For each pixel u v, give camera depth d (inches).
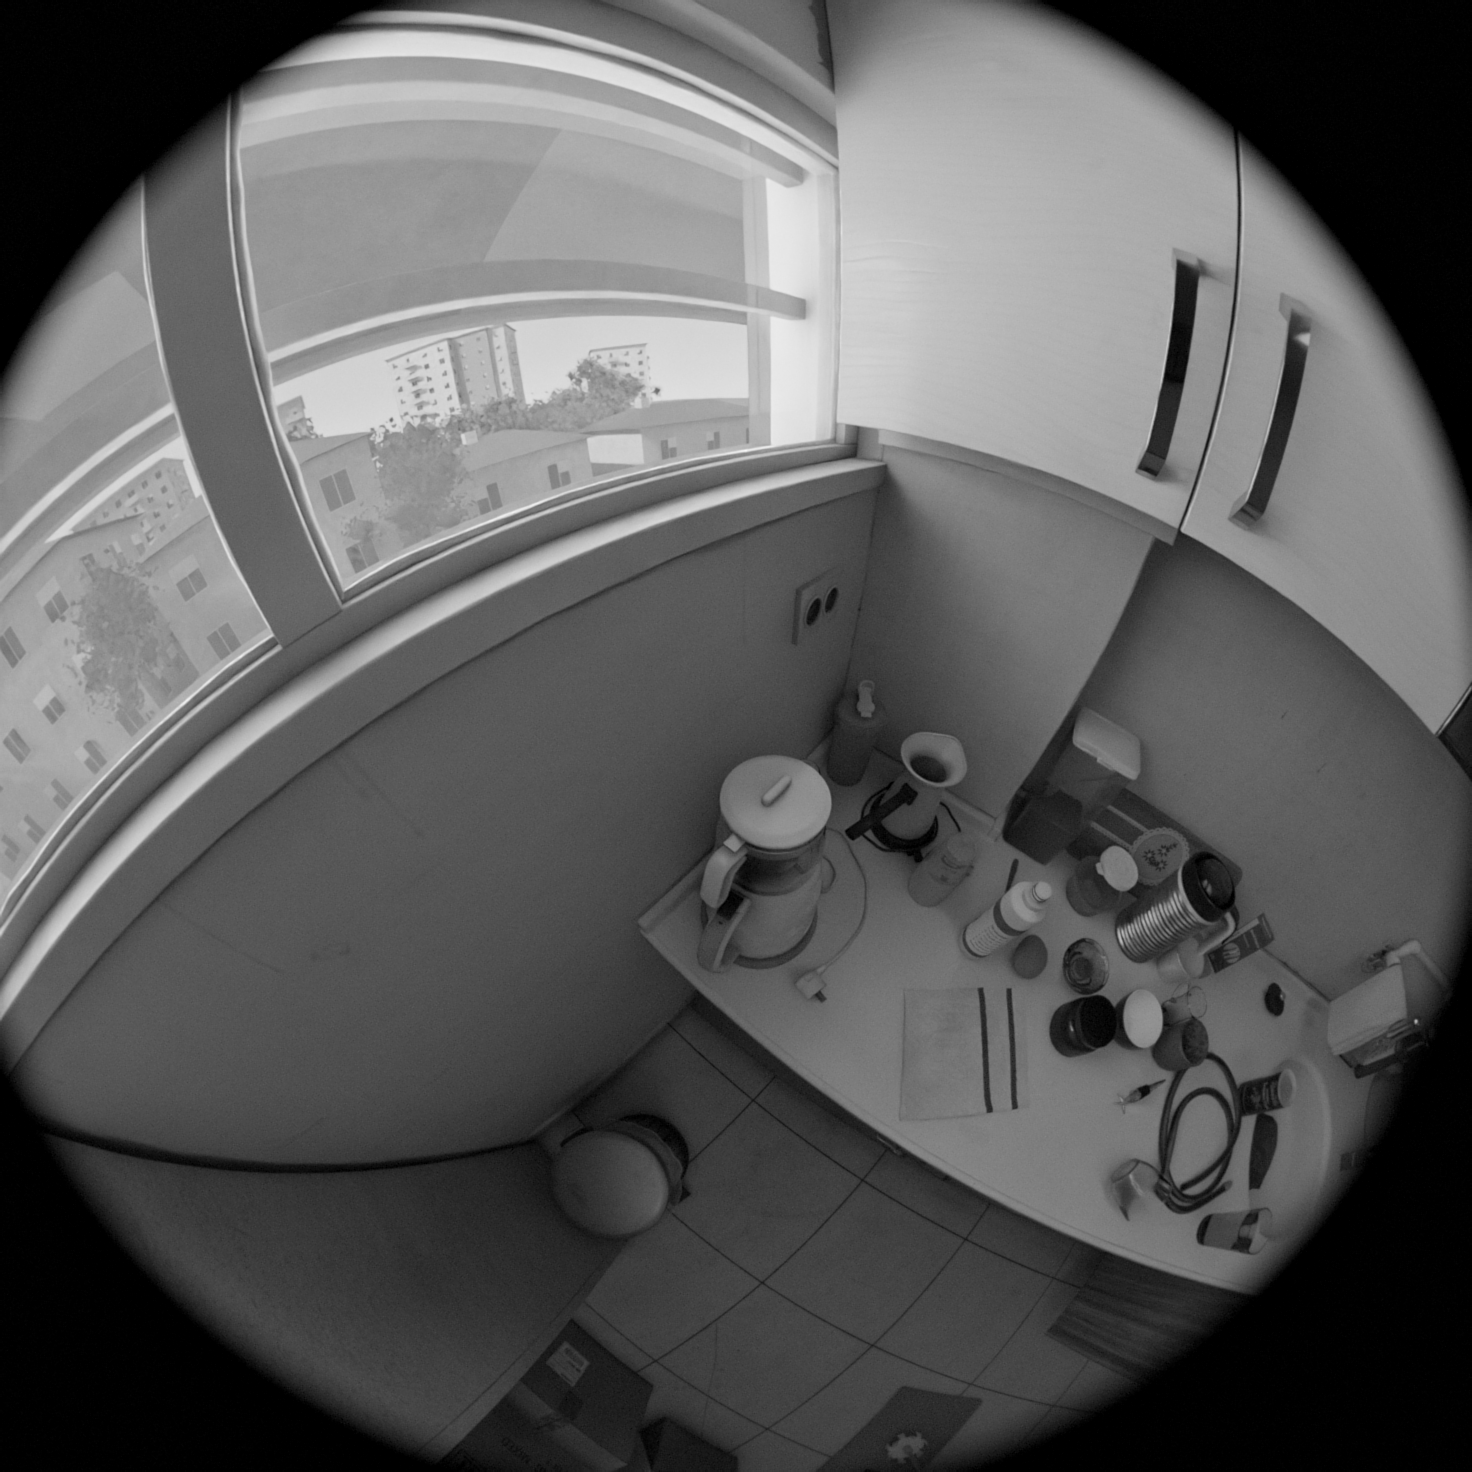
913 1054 17.57
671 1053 44.10
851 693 28.88
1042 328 7.52
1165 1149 7.54
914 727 28.83
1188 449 6.21
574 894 17.87
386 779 8.98
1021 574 17.86
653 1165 23.57
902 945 22.67
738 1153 34.28
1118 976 17.65
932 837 27.08
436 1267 8.63
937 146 4.42
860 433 19.75
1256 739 12.17
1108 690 20.05
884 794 29.97
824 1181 30.61
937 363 10.95
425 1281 7.04
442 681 9.24
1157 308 4.18
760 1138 35.57
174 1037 3.91
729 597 16.32
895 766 31.37
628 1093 40.10
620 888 20.75
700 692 17.94
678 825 22.17
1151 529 11.08
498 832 12.86
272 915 7.02
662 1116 37.99
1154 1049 12.86
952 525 19.30
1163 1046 12.15
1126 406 7.12
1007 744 23.59
